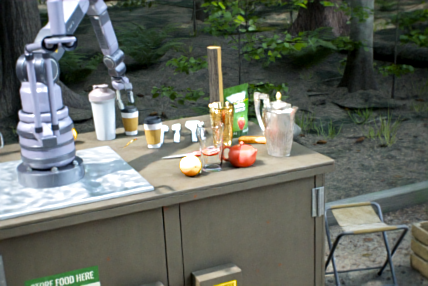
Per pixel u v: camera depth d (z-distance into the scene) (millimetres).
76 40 1441
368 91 6499
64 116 1925
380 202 3998
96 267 1877
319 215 2151
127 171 2030
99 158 2177
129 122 2462
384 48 7683
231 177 1970
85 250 1849
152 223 1915
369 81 6548
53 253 1811
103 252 1874
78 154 2233
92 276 1879
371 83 6552
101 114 2398
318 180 2126
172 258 1974
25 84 1889
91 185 1920
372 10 5929
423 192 4127
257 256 2106
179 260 1986
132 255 1915
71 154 1952
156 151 2270
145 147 2323
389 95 6545
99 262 1877
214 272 2009
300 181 2098
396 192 4060
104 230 1857
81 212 1775
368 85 6544
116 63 2277
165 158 2186
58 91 1913
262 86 5459
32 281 1806
